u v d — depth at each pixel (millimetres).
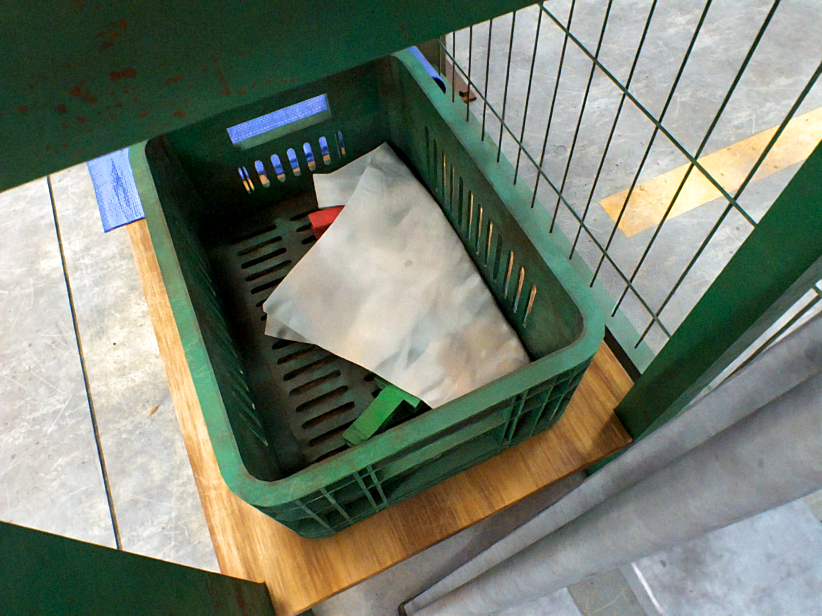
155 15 106
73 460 756
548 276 462
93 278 898
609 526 191
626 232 890
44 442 770
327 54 129
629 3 1165
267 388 582
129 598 271
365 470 404
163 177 578
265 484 382
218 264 659
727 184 926
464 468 536
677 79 469
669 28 1121
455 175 572
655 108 1016
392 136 688
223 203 660
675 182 933
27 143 115
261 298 634
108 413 786
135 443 764
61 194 988
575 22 1143
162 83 118
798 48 1077
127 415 784
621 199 921
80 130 118
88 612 233
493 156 879
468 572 414
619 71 1067
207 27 112
